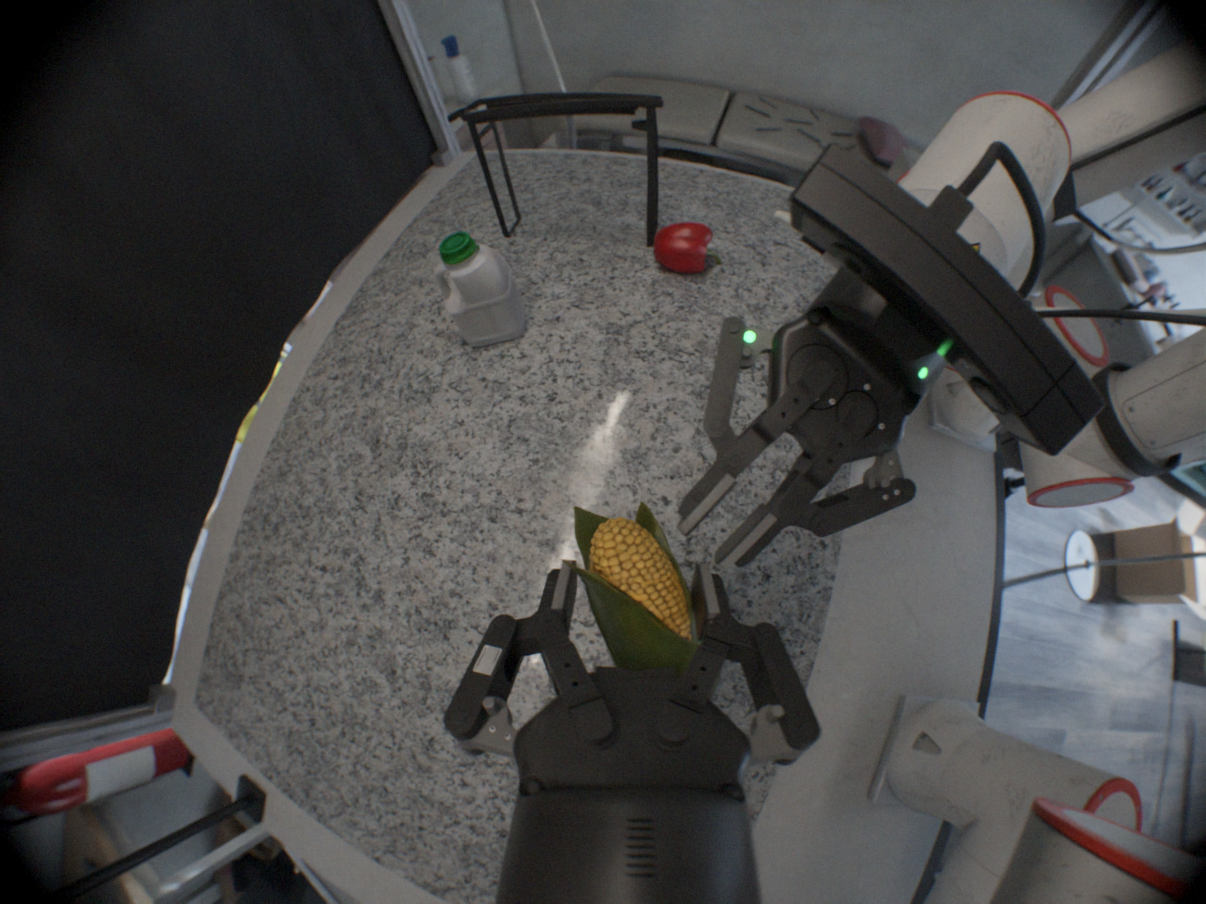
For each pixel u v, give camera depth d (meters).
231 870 0.531
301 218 0.464
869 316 0.122
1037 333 0.063
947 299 0.075
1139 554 0.870
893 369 0.130
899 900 0.221
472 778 0.318
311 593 0.391
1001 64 0.567
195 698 0.331
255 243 0.391
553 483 0.425
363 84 0.420
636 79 1.195
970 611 0.342
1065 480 0.210
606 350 0.477
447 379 0.478
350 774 0.312
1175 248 0.101
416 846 0.282
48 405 0.172
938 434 0.422
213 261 0.343
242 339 0.434
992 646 0.324
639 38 1.038
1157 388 0.122
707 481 0.174
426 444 0.449
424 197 0.647
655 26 0.970
